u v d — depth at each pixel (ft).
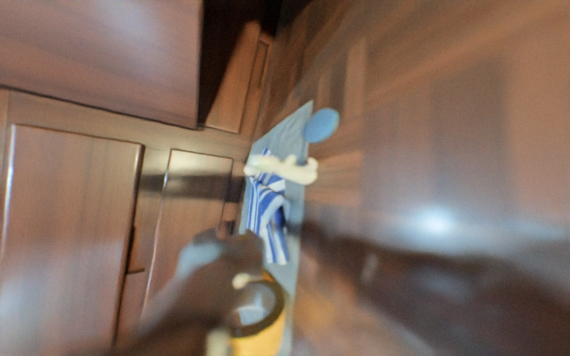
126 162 1.059
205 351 0.165
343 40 0.582
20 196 0.860
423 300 0.273
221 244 0.381
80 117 0.956
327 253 0.478
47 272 0.968
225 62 1.250
